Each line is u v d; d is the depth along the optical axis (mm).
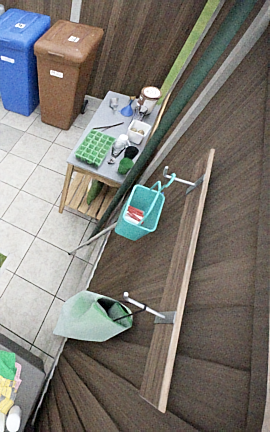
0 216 2381
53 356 1755
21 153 2820
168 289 461
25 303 1951
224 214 480
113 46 2526
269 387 242
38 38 2380
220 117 755
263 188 389
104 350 795
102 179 1685
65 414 900
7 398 1145
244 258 364
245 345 303
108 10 2303
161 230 798
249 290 337
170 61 2390
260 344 271
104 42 2535
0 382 1160
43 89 2587
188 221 517
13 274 2078
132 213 847
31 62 2497
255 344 277
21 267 2109
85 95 3157
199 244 510
